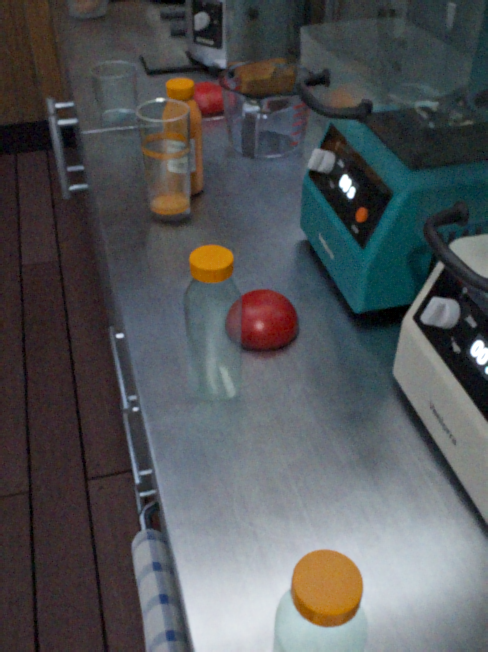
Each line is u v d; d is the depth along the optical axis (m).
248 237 0.934
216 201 1.008
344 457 0.644
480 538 0.578
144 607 0.642
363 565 0.559
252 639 0.512
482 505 0.579
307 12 1.569
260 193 1.027
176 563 0.560
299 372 0.732
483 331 0.570
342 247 0.793
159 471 0.631
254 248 0.914
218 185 1.045
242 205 1.000
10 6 2.740
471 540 0.577
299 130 1.088
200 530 0.583
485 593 0.541
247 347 0.760
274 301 0.764
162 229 0.949
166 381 0.721
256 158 1.115
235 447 0.653
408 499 0.608
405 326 0.667
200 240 0.928
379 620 0.524
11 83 2.924
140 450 1.417
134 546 0.690
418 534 0.581
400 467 0.635
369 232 0.736
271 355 0.752
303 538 0.578
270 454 0.647
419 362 0.649
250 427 0.672
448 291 0.614
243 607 0.531
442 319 0.596
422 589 0.543
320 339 0.773
